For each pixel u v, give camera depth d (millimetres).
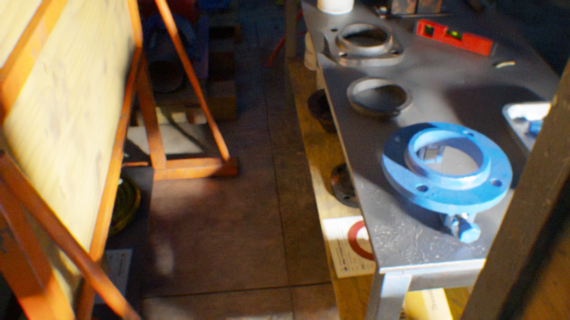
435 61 1325
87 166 1153
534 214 317
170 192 2168
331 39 1366
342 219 1632
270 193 2171
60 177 975
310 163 1835
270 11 3490
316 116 1873
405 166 917
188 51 2433
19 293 809
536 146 310
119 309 886
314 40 1400
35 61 834
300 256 1922
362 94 1204
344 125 1113
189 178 2234
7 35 777
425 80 1255
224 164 2216
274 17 3421
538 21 3453
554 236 315
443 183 875
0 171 657
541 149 305
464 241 858
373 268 1489
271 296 1788
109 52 1416
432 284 998
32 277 786
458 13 1545
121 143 1413
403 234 882
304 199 2147
